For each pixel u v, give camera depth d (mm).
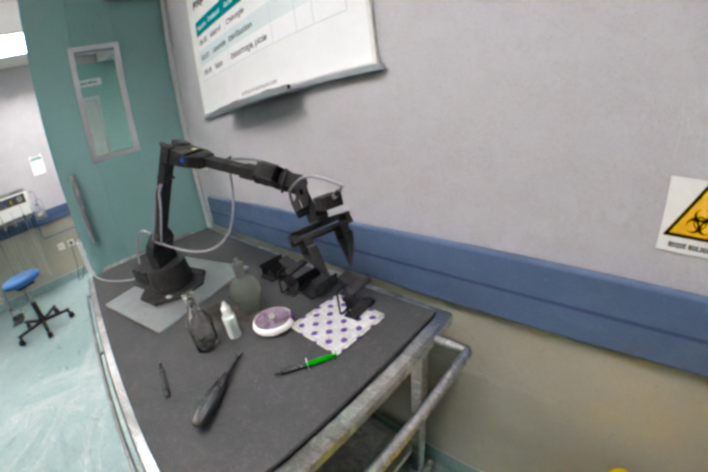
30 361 1687
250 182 1134
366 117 674
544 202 486
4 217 2225
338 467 832
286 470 361
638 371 443
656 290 376
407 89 580
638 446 471
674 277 363
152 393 489
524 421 677
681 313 352
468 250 606
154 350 607
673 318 363
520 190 509
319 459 383
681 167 314
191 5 964
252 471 353
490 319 651
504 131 488
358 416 440
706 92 257
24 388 1427
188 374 535
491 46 440
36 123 2455
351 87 667
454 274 650
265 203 1113
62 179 1047
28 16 769
